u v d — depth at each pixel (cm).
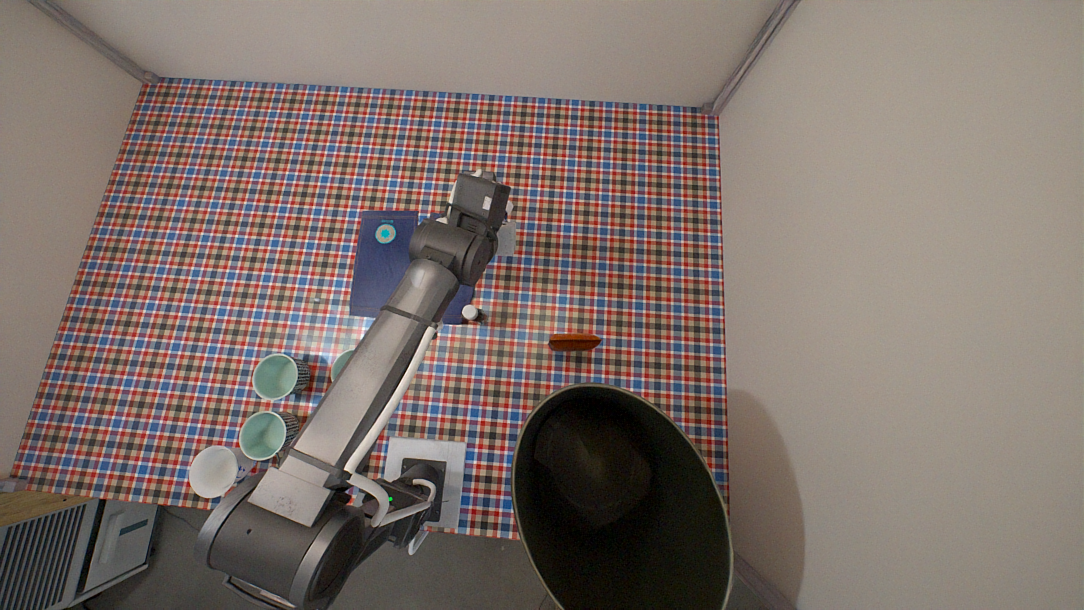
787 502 47.5
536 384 65.7
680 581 38.1
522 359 66.7
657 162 74.5
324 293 69.6
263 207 73.4
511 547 142.3
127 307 69.5
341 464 25.0
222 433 64.6
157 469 63.5
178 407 65.6
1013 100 26.6
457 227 37.5
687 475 40.5
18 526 101.7
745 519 56.4
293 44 68.8
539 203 72.9
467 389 65.7
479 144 75.8
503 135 76.1
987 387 27.0
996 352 26.6
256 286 70.1
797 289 48.7
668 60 66.1
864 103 39.9
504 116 77.0
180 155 76.1
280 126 77.2
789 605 44.8
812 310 45.6
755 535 53.6
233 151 76.1
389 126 76.9
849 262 40.5
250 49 70.7
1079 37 23.3
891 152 36.3
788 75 53.8
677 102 76.1
